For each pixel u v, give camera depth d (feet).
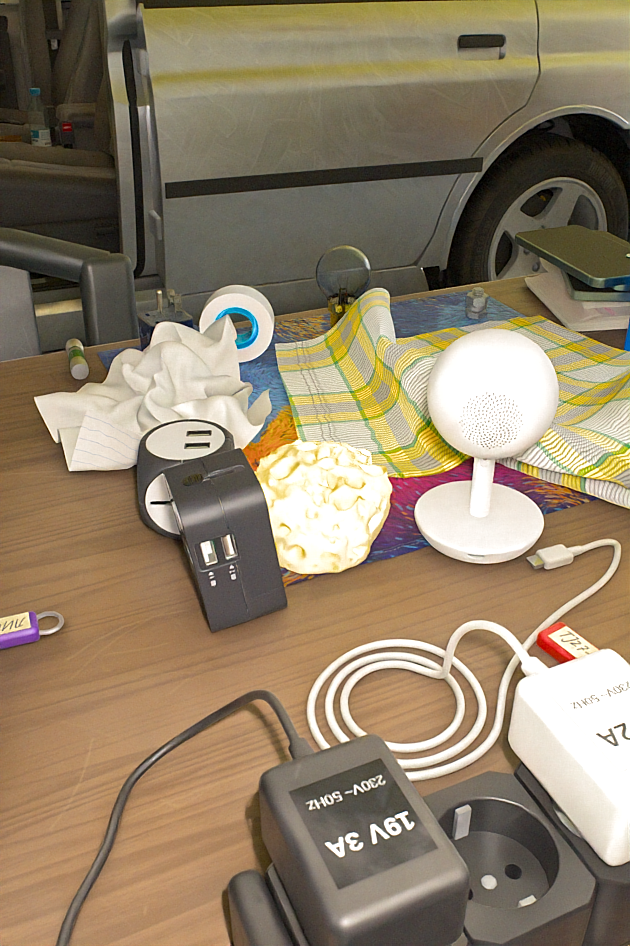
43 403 1.881
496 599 1.447
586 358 2.249
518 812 0.949
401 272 8.081
